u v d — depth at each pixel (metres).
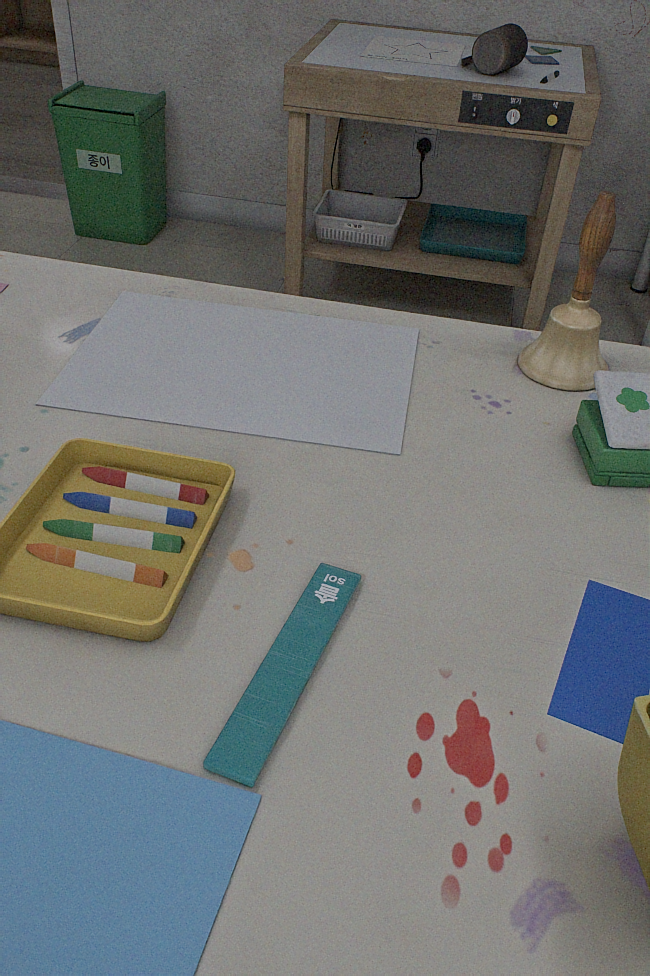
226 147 2.392
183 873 0.401
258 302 0.856
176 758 0.449
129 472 0.627
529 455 0.679
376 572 0.566
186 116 2.363
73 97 2.222
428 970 0.376
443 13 2.087
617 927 0.395
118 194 2.292
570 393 0.755
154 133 2.270
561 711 0.485
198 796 0.432
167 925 0.383
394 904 0.397
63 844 0.409
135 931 0.380
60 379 0.723
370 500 0.624
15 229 2.407
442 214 2.248
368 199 2.155
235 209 2.487
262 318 0.828
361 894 0.400
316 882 0.403
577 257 2.368
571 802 0.443
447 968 0.377
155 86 2.332
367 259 2.020
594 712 0.486
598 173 2.235
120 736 0.458
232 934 0.383
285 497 0.621
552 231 1.870
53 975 0.365
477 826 0.429
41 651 0.499
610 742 0.473
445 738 0.467
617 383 0.660
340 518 0.606
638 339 2.112
